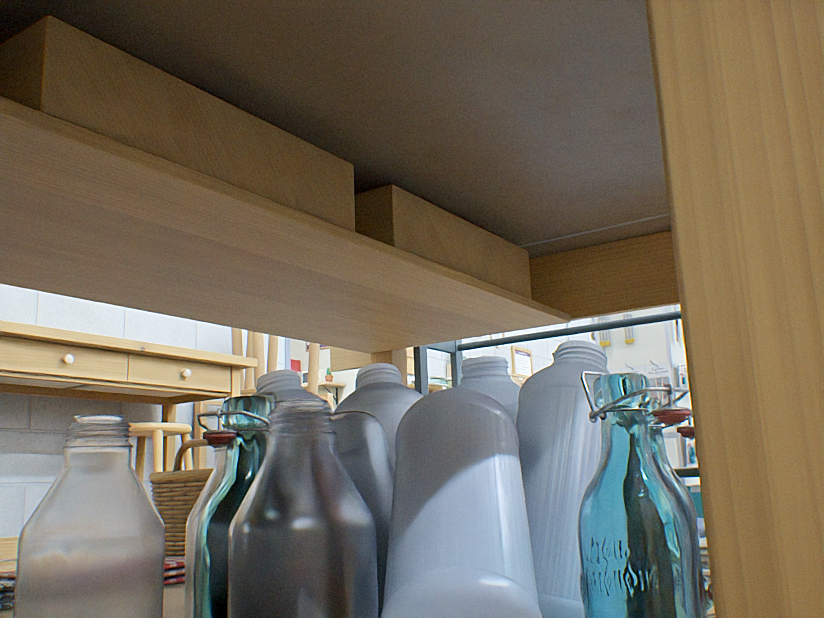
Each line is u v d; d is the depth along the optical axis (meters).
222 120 0.990
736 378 0.263
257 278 1.287
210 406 3.834
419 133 1.190
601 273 1.774
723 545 0.258
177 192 0.909
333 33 0.920
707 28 0.288
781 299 0.259
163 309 1.475
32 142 0.768
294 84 1.032
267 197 1.038
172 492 1.265
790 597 0.245
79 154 0.798
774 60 0.273
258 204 0.970
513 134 1.206
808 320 0.254
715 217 0.276
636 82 1.062
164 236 1.061
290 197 1.076
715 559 0.259
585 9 0.892
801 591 0.243
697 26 0.290
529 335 2.328
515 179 1.385
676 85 0.291
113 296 1.366
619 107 1.131
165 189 0.898
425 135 1.197
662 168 1.361
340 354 2.174
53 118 0.753
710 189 0.278
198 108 0.959
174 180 0.874
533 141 1.233
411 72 1.014
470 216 1.567
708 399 0.267
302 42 0.936
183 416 3.690
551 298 1.834
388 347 1.968
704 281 0.274
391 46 0.952
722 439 0.263
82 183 0.872
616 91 1.084
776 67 0.272
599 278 1.775
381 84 1.041
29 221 0.984
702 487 0.265
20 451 3.024
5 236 1.036
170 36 0.914
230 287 1.336
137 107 0.882
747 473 0.257
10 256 1.121
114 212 0.964
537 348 7.049
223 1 0.852
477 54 0.977
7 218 0.971
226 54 0.956
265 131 1.054
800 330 0.255
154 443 3.025
